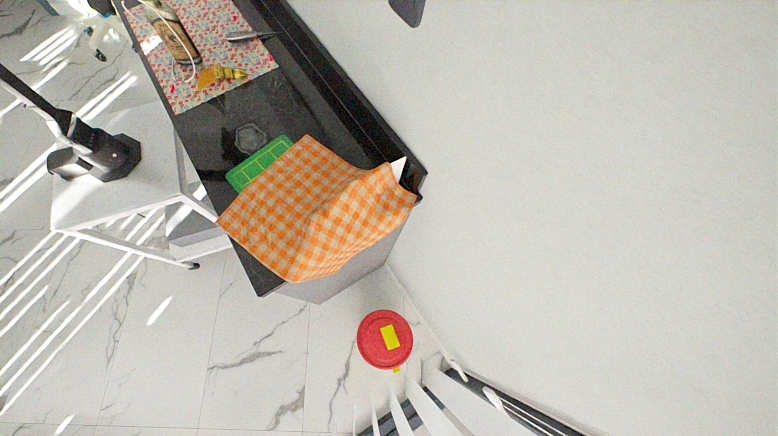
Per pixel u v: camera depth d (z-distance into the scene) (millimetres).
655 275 262
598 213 280
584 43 217
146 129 888
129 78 1963
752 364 231
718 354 250
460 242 575
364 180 505
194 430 1248
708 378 270
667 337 285
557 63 241
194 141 679
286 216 601
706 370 267
